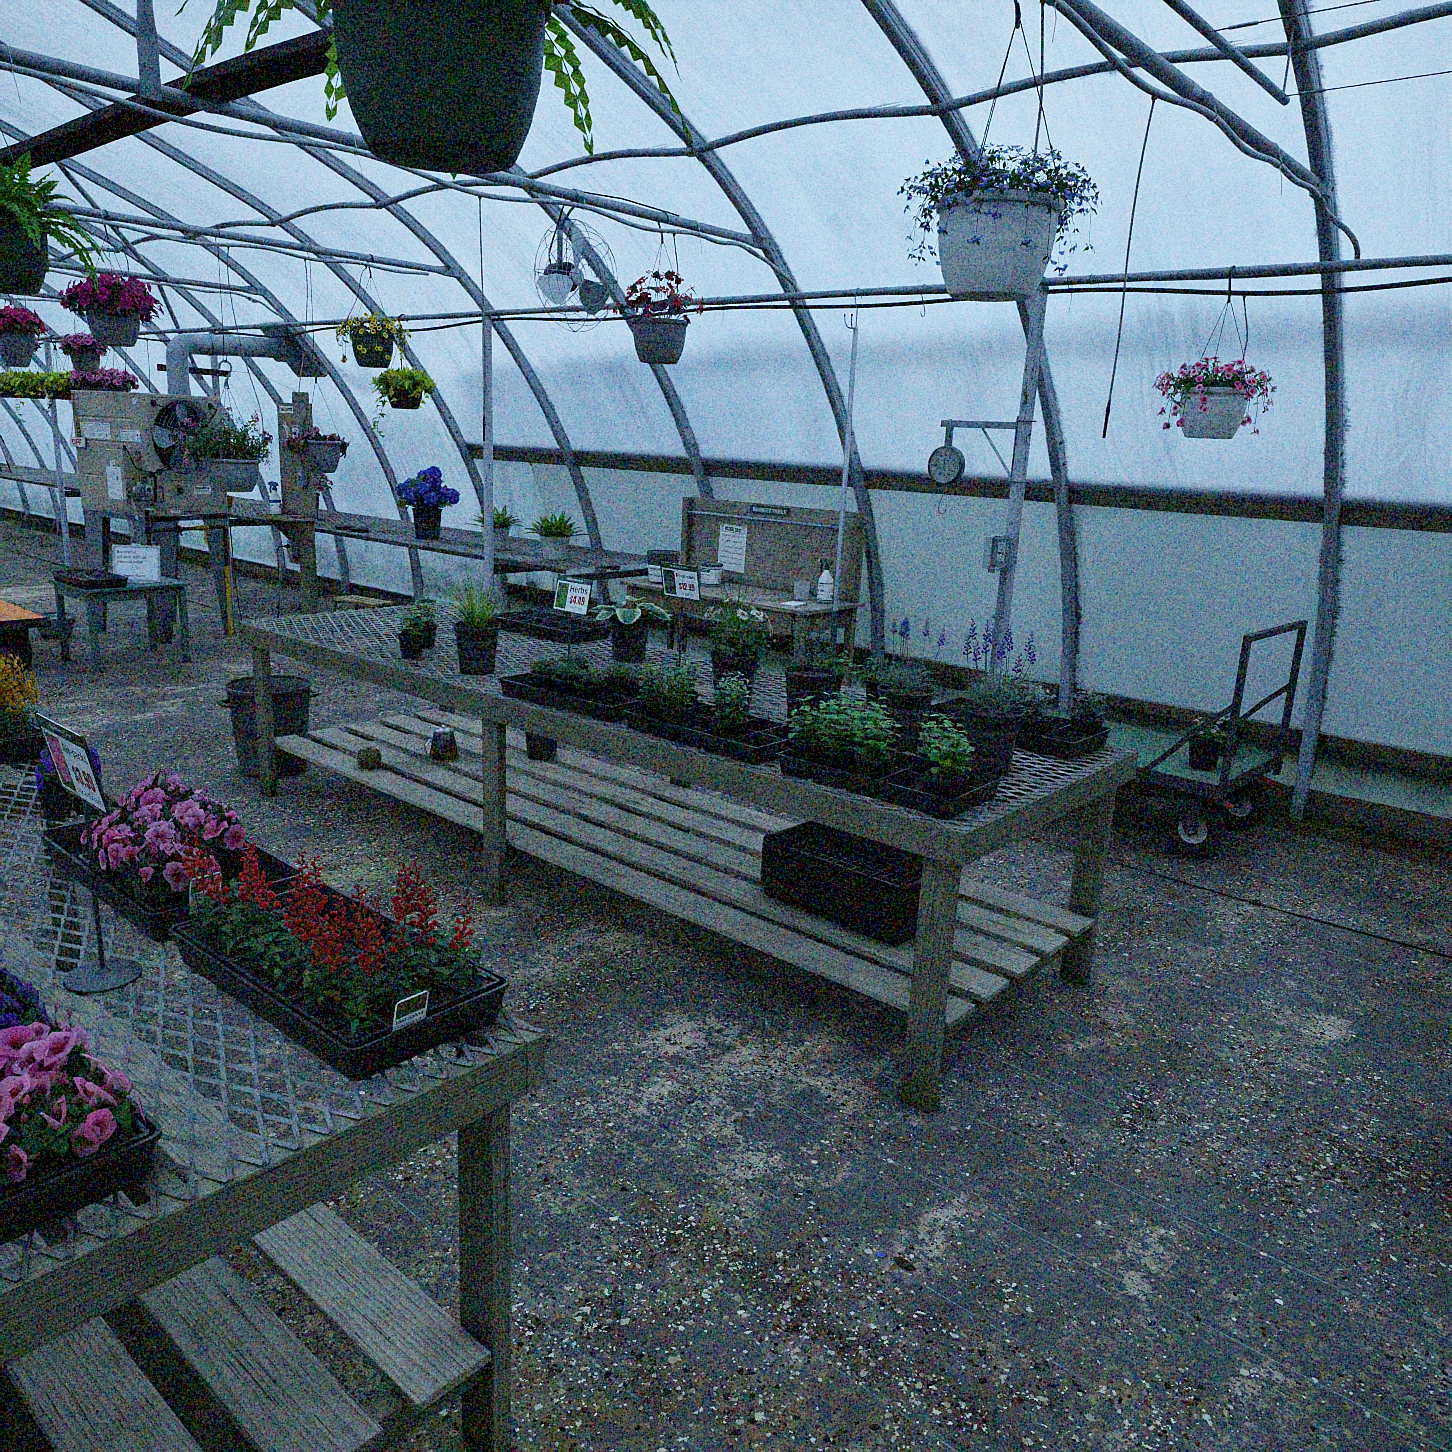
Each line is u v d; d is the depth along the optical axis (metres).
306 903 1.689
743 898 3.584
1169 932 4.064
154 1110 1.457
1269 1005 3.554
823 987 3.541
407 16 1.162
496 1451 1.859
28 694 2.933
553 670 3.648
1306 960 3.887
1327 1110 2.993
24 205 2.895
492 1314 1.786
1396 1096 3.074
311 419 8.132
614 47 4.416
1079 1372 2.106
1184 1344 2.183
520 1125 2.771
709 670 4.335
